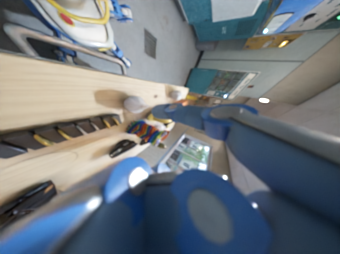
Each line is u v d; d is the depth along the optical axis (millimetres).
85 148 148
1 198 98
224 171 1876
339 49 1066
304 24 809
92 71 95
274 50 1318
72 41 366
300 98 1451
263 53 1389
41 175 117
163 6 736
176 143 2519
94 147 162
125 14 446
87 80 96
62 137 99
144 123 208
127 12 445
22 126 79
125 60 575
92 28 371
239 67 1630
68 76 83
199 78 1894
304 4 99
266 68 1460
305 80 1324
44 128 87
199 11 795
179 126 3639
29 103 74
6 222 91
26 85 68
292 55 1259
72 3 303
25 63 63
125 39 662
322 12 687
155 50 937
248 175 1469
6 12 323
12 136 72
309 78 1295
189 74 2003
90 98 109
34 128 84
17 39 88
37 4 261
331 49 1091
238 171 1710
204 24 1008
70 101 95
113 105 141
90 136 141
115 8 411
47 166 116
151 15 705
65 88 86
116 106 147
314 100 1323
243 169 1637
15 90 66
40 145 88
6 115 69
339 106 1024
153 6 679
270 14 122
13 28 84
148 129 191
